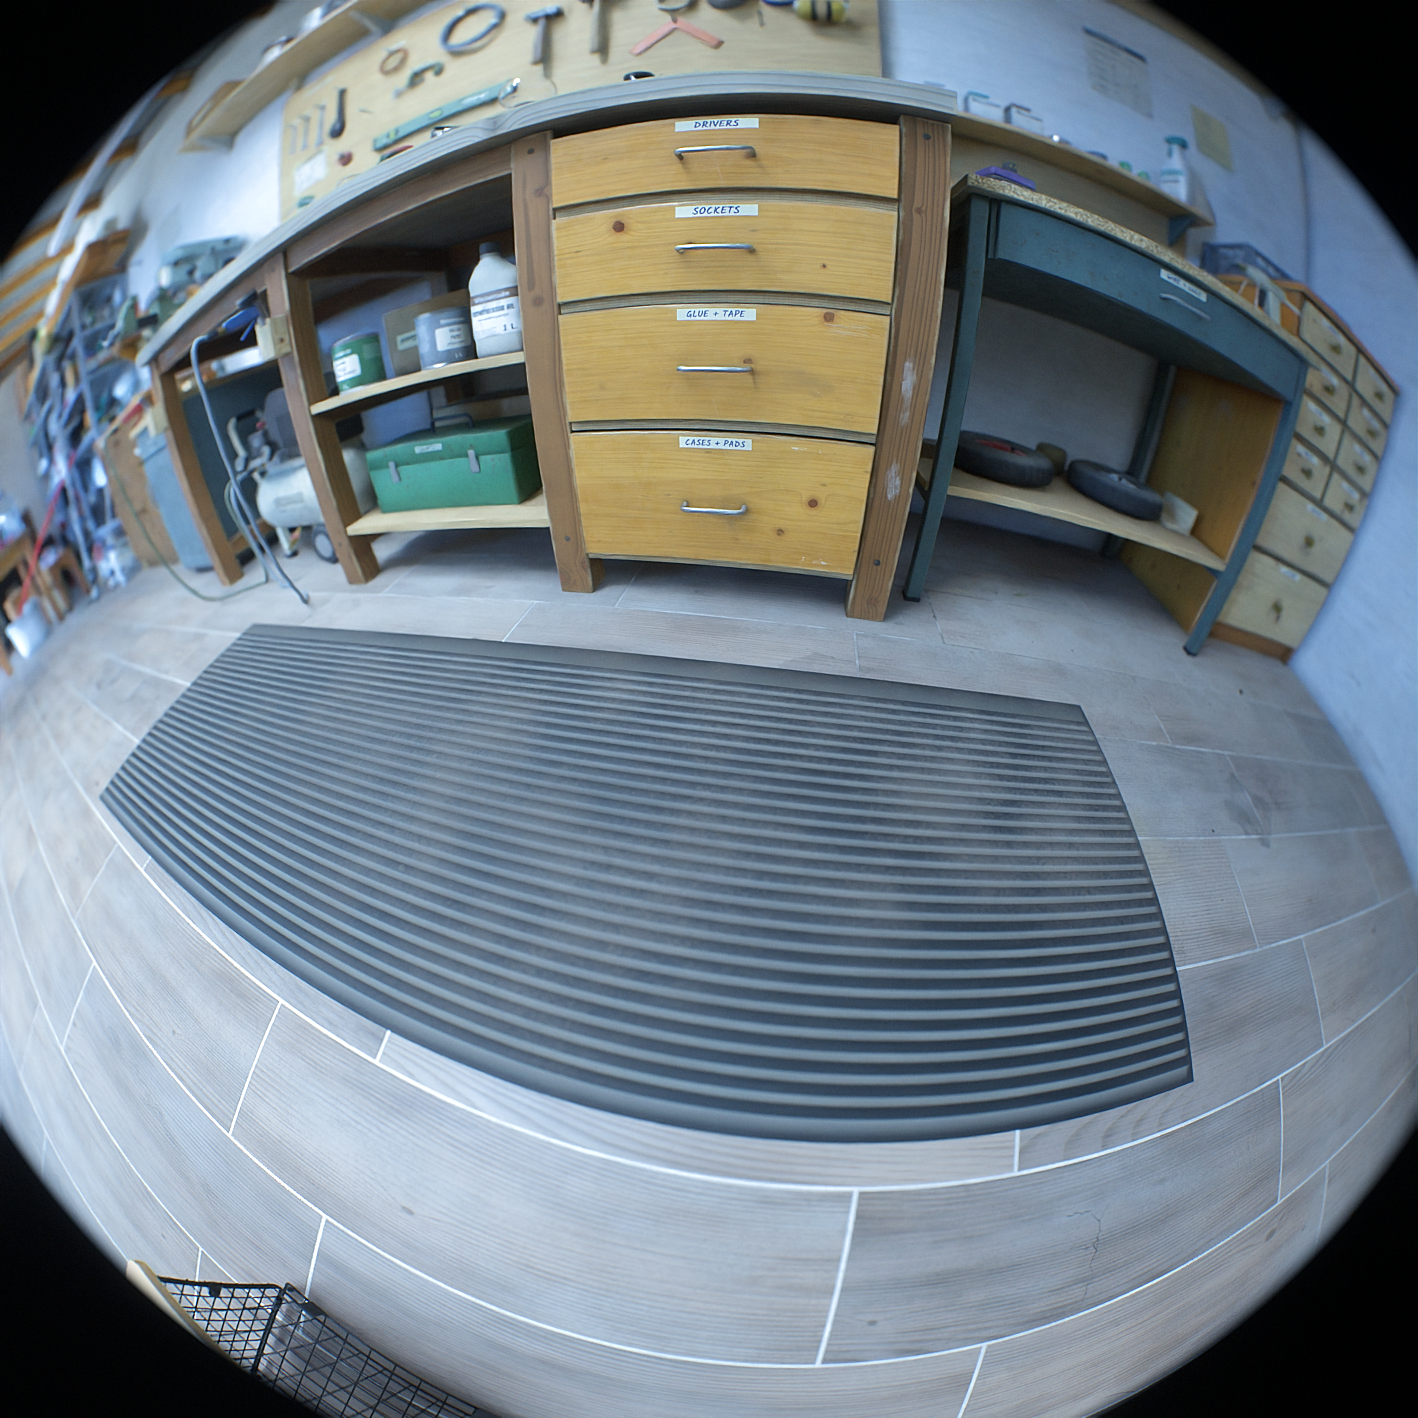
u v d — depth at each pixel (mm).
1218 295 307
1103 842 481
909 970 397
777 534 755
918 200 369
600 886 471
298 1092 253
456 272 933
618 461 711
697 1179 260
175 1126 148
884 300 477
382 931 407
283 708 662
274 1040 286
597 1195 243
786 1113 302
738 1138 289
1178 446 826
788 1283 179
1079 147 410
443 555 1091
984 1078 304
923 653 776
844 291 480
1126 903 412
